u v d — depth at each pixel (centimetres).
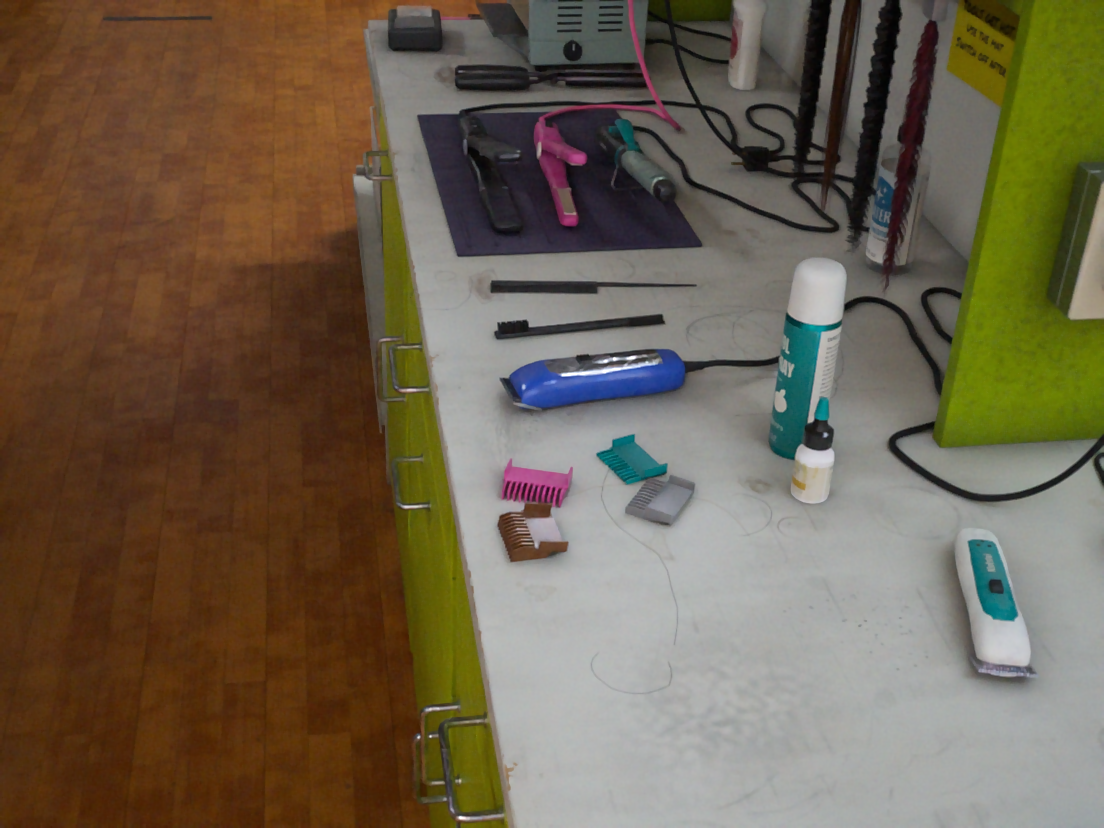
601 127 176.4
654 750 88.9
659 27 227.9
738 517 111.1
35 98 451.5
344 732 215.0
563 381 122.6
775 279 148.7
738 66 200.6
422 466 167.6
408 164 172.5
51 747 209.9
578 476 115.2
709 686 94.2
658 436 121.0
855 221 130.5
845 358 134.4
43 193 386.5
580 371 123.3
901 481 116.5
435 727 168.7
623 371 124.3
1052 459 120.4
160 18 532.6
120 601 239.3
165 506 263.4
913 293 147.1
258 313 331.2
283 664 227.5
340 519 262.1
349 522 261.4
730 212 163.7
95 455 277.1
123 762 207.9
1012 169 108.2
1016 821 85.1
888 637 99.3
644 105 194.8
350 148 424.9
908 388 129.9
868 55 178.7
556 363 123.8
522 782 86.2
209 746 211.3
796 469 112.5
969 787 87.3
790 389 115.4
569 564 105.1
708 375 130.5
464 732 128.4
